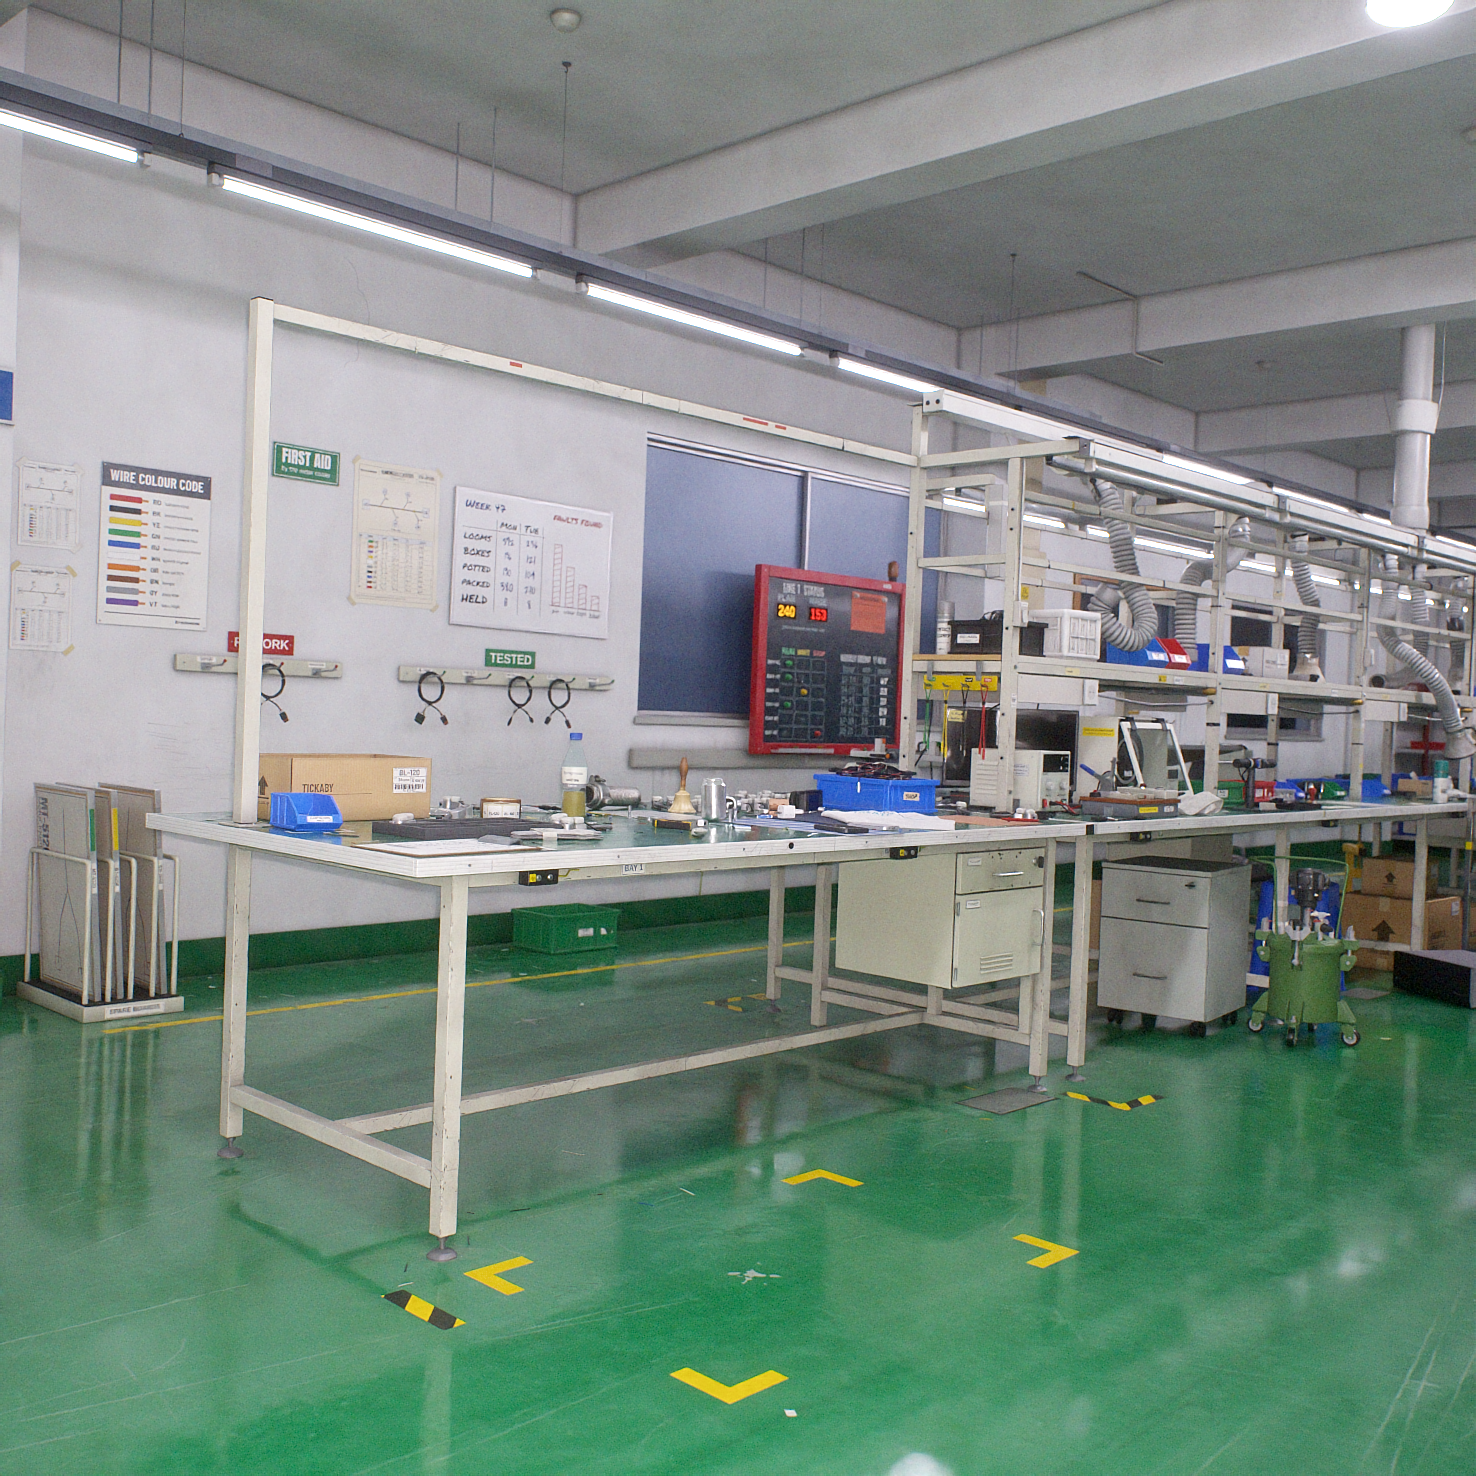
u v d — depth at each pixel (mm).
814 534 8342
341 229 6132
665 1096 4267
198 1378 2416
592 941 6735
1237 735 11941
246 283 5847
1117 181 6536
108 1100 4010
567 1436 2271
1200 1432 2361
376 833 3321
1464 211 6747
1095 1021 5566
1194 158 6237
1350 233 7103
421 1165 3012
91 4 5207
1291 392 10505
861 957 4396
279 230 5937
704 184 6393
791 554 8265
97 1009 4935
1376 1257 3177
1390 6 4031
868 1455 2248
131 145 4382
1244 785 6063
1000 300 8468
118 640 5542
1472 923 7318
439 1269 2914
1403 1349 2708
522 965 6286
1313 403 10672
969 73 5444
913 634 5095
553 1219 3219
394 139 6293
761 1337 2655
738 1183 3511
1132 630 5339
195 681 5760
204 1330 2597
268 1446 2207
